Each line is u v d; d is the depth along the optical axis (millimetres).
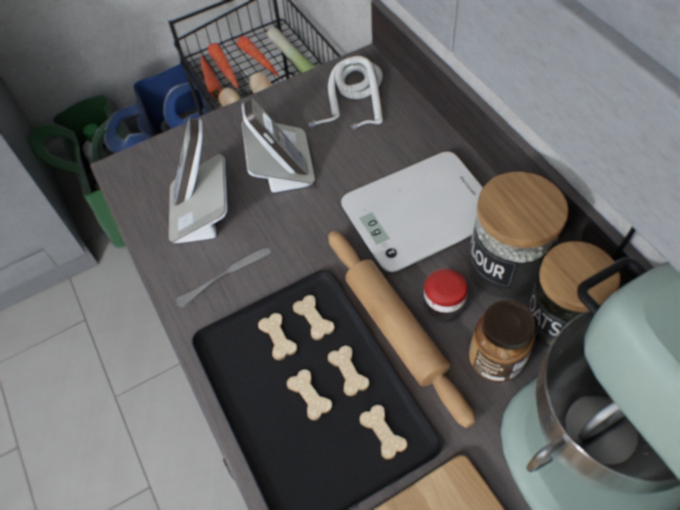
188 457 1762
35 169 1792
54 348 1974
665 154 312
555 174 946
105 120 2235
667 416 535
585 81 340
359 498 801
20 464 1778
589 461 636
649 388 542
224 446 853
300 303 954
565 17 331
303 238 1032
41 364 1946
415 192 1047
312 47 1669
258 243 1032
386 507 781
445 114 1145
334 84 1210
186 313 969
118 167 1143
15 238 1803
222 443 856
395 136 1142
